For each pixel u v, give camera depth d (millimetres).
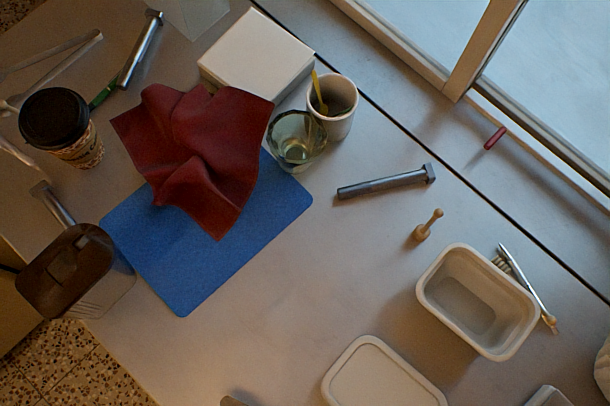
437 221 742
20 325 1344
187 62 801
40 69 793
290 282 714
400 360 677
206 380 677
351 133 775
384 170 761
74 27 814
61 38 808
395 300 710
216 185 744
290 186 748
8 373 1547
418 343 696
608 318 710
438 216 631
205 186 704
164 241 722
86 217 732
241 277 714
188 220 731
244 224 731
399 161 765
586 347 699
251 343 691
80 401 1530
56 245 581
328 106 780
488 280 687
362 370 675
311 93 729
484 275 684
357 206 745
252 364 684
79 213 734
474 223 742
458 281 717
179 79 793
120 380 1548
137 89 787
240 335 693
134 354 684
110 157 757
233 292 709
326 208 743
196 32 816
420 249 730
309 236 732
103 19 818
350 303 708
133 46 807
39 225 728
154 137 765
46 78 772
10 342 1371
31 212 733
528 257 730
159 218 731
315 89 733
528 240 737
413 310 707
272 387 677
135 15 822
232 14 826
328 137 752
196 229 728
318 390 677
